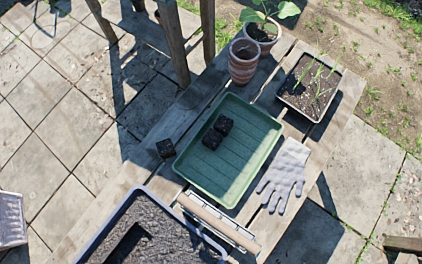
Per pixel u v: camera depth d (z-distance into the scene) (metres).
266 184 0.704
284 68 0.829
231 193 0.698
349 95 0.787
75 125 1.479
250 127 0.761
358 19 1.680
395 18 1.683
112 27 1.739
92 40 1.709
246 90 0.807
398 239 1.059
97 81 1.580
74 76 1.607
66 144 1.438
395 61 1.550
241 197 0.695
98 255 0.594
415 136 1.354
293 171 0.704
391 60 1.552
